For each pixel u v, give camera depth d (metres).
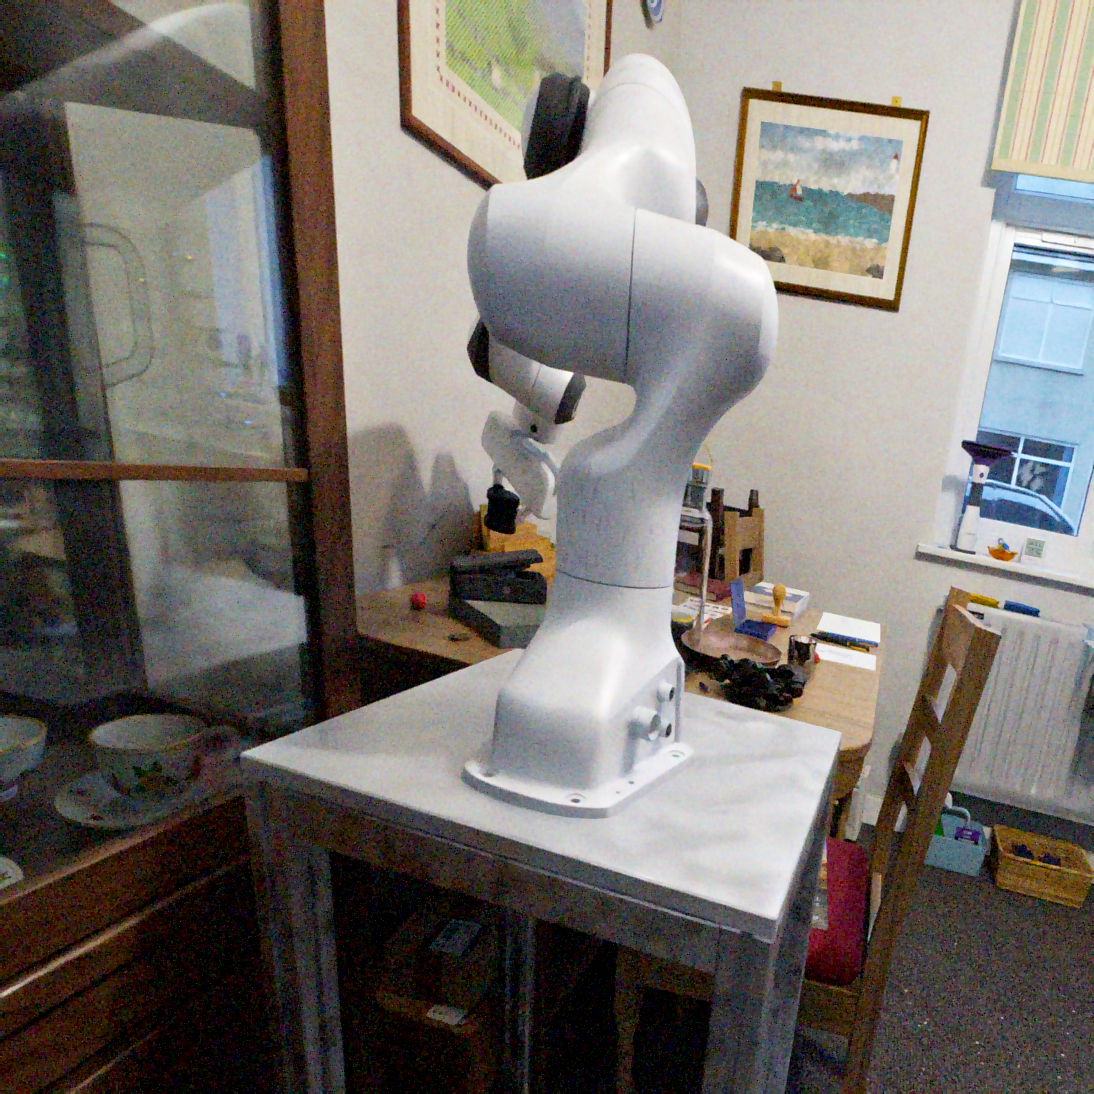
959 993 1.792
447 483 1.353
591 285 0.512
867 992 0.992
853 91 2.003
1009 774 2.335
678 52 2.058
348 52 0.983
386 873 1.370
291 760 0.536
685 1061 1.436
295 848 0.554
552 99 0.697
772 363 2.237
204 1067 0.633
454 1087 1.225
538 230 0.498
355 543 1.148
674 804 0.584
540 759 0.546
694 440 0.583
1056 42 1.833
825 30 1.977
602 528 0.567
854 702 1.084
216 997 0.633
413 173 1.137
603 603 0.584
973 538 2.256
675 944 0.490
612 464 0.554
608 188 0.544
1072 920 2.222
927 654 2.389
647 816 0.558
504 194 0.503
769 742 0.753
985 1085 1.524
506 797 0.537
